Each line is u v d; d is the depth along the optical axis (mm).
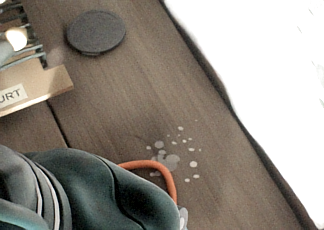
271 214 703
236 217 703
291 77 609
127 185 346
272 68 640
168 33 839
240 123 772
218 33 735
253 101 713
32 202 267
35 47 796
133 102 786
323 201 639
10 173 259
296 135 644
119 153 751
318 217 663
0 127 777
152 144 755
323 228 661
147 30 843
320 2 515
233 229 696
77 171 335
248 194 717
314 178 640
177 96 788
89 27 842
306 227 700
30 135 769
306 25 549
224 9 695
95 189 336
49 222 292
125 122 772
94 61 821
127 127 769
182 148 751
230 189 721
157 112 777
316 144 611
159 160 743
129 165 735
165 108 780
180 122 769
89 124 773
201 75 802
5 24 833
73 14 863
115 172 348
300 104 612
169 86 796
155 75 805
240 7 657
